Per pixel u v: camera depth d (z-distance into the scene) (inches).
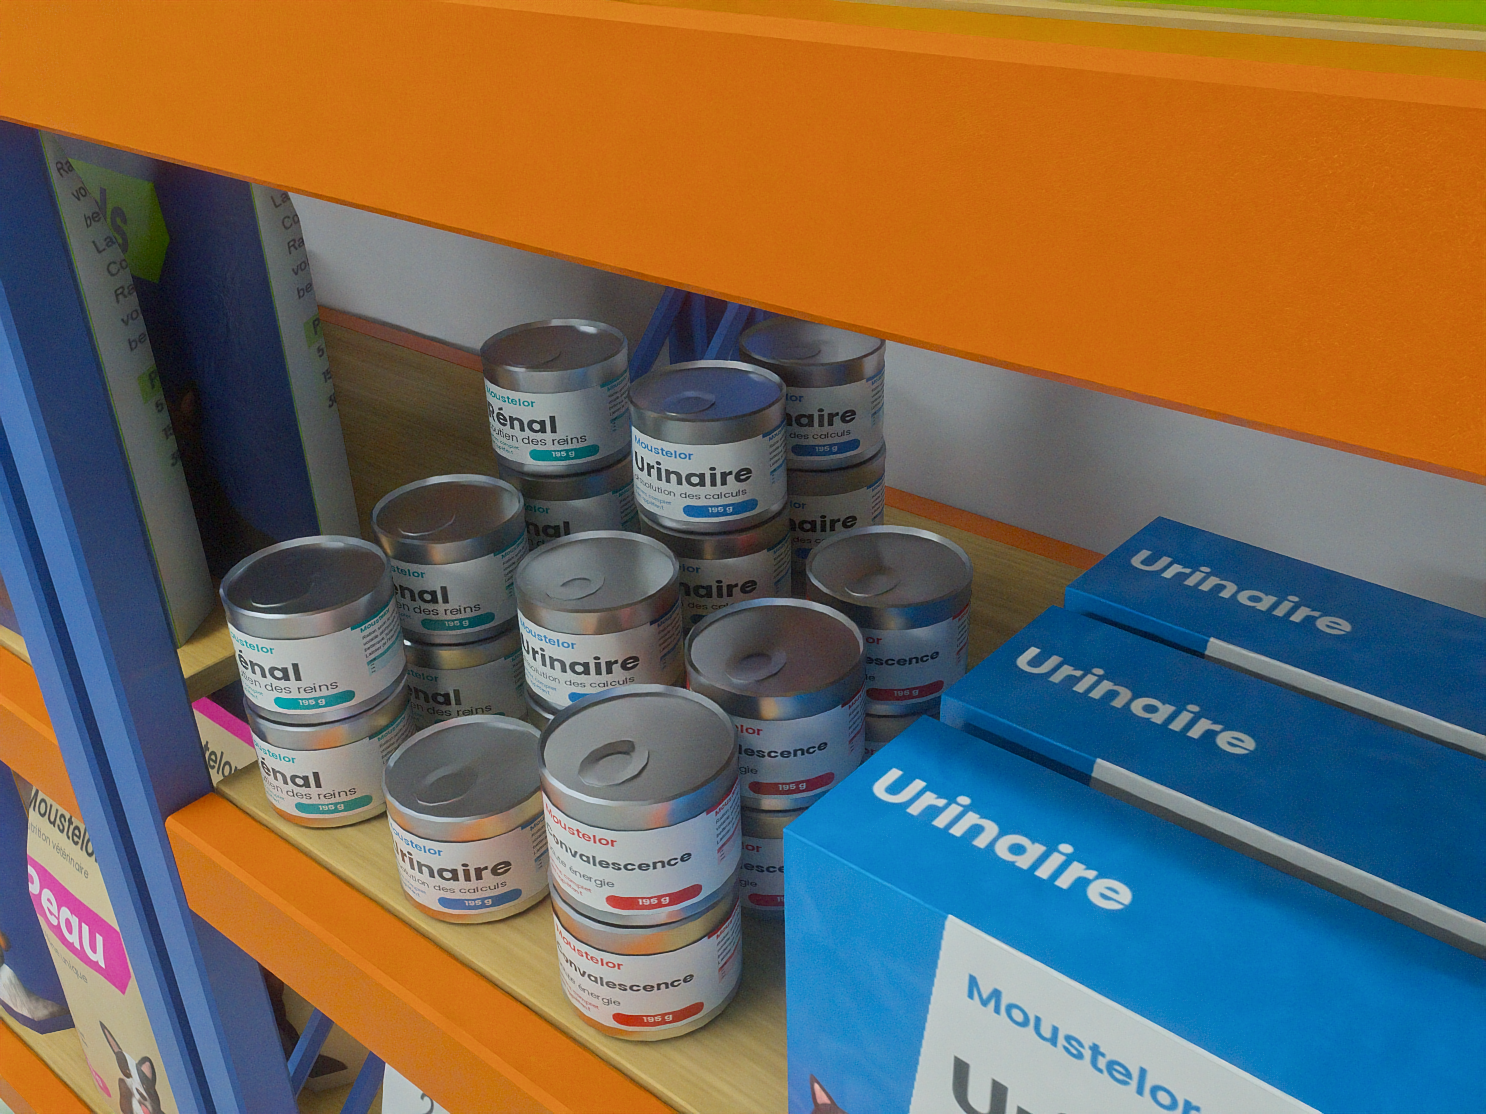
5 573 25.76
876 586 23.57
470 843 22.16
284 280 30.51
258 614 23.13
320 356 32.35
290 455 31.79
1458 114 7.63
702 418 24.24
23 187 20.81
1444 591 28.97
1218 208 8.66
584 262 12.65
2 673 30.27
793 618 22.75
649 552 24.81
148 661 24.79
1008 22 9.81
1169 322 9.17
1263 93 8.23
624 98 11.46
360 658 23.94
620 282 41.07
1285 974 14.17
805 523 27.62
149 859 27.03
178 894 26.89
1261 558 21.48
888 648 23.16
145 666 24.77
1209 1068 13.36
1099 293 9.41
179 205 28.80
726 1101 19.89
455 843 22.15
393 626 24.59
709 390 25.36
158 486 29.75
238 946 28.35
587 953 20.20
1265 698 18.30
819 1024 17.39
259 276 29.79
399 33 12.93
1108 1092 14.41
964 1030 15.56
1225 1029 13.58
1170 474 31.94
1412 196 7.93
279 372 30.85
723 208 11.24
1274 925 14.76
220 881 25.19
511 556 26.10
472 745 23.81
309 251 50.91
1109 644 19.51
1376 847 15.76
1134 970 14.26
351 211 48.27
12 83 18.15
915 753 17.48
